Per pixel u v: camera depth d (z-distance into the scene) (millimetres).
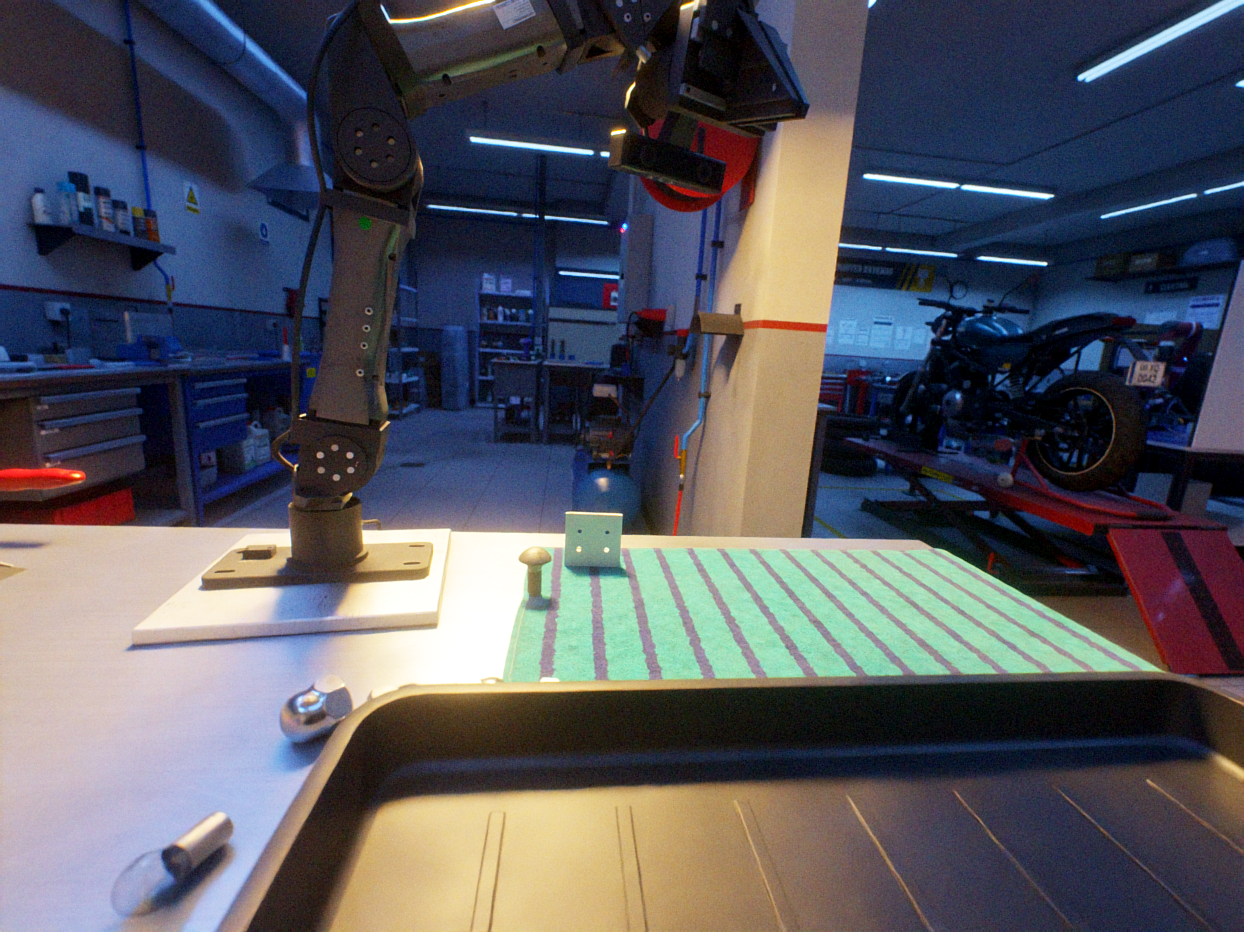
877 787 319
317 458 485
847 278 9395
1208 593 2322
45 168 2704
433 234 8803
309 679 390
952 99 4609
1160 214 7422
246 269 4419
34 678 373
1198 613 2270
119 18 3109
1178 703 376
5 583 498
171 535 633
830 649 467
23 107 2585
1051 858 279
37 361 2424
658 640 464
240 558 527
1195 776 344
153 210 3178
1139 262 7737
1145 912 254
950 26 3625
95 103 2973
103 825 269
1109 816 309
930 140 5474
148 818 274
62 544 589
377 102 438
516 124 5739
